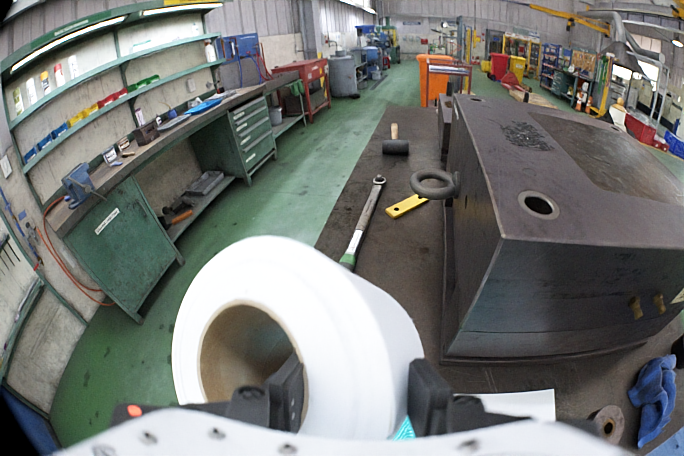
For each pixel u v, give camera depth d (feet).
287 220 6.047
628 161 0.917
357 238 1.995
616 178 0.777
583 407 0.784
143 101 4.696
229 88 8.145
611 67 9.983
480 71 27.465
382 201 2.479
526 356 1.092
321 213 6.188
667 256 0.452
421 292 1.645
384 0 32.214
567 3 23.181
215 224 6.073
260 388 0.218
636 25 21.534
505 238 0.585
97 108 2.986
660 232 0.491
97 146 3.554
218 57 6.952
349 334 0.311
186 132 4.687
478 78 22.366
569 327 0.798
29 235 1.655
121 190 3.181
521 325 0.831
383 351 0.291
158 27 4.251
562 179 0.778
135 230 3.563
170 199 6.377
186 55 5.708
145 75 4.487
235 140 6.440
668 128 17.606
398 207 2.326
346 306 0.331
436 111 4.611
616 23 14.571
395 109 4.948
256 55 9.263
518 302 0.739
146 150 3.580
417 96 15.166
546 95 18.250
